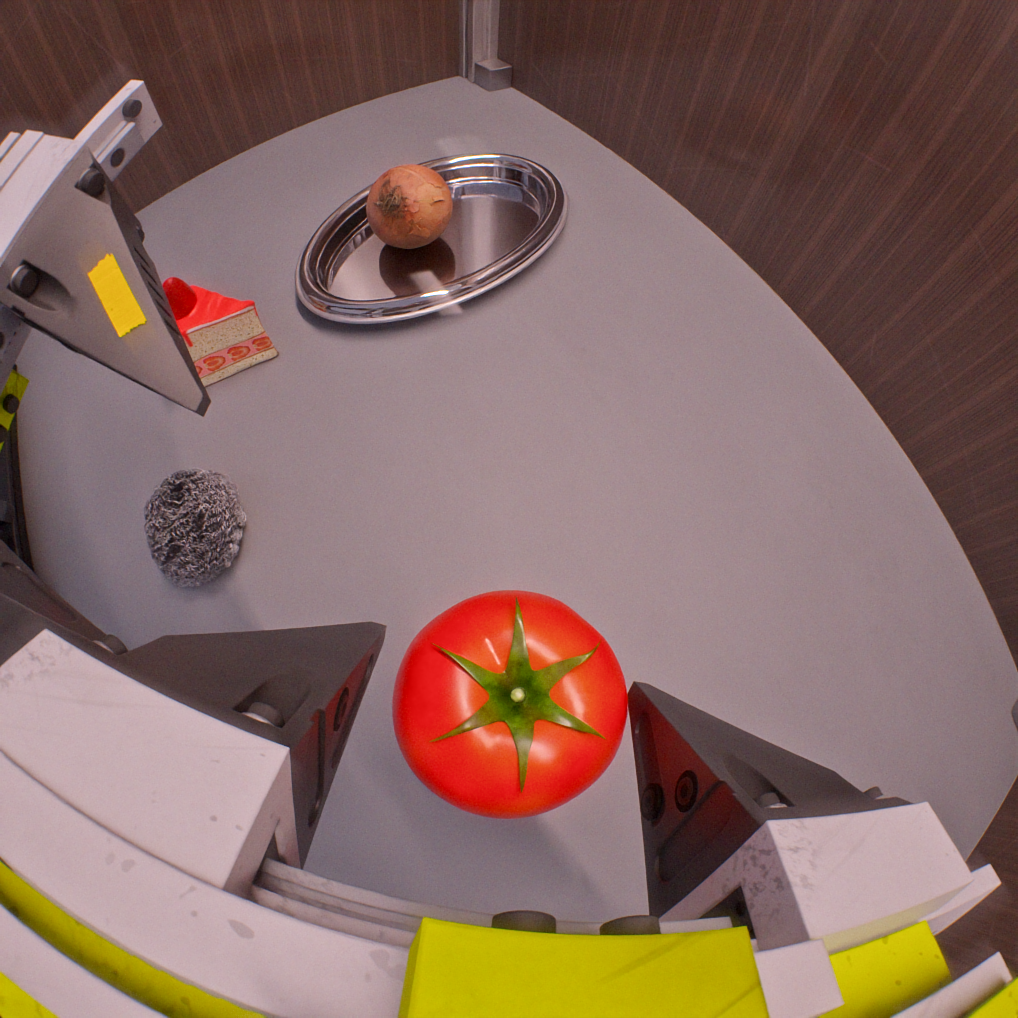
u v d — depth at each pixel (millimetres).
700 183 395
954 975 126
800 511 329
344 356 351
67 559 285
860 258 298
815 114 246
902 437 350
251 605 288
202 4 248
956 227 205
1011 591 281
